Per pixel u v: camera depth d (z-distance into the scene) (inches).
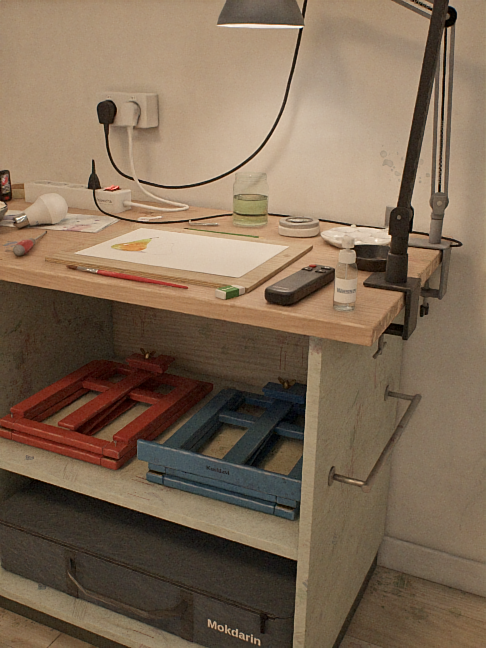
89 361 68.87
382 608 62.10
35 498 60.34
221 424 58.74
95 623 54.53
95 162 67.57
